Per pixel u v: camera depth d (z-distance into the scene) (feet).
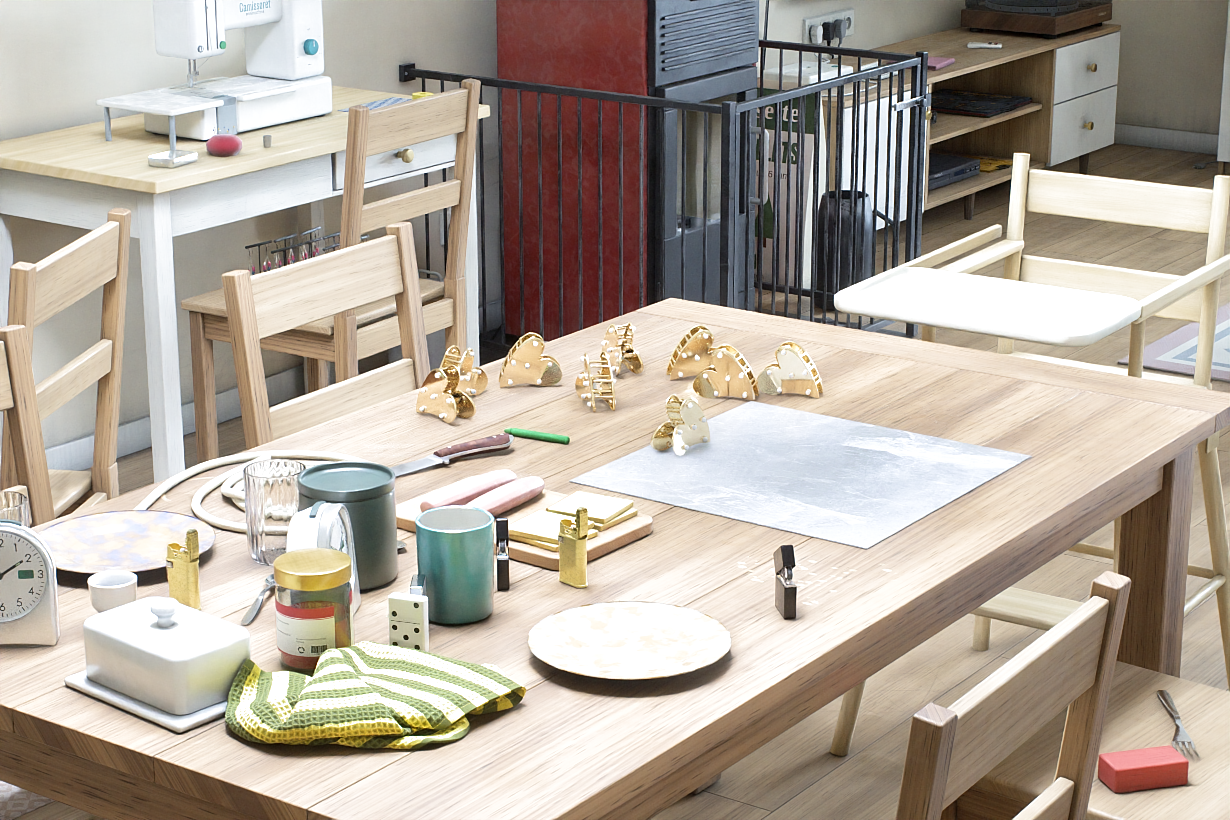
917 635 8.799
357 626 8.037
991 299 11.839
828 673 7.859
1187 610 12.697
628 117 19.213
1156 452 9.809
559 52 19.448
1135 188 12.819
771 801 12.373
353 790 6.874
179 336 18.038
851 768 12.739
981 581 9.161
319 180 16.436
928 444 9.868
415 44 19.652
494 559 8.631
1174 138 28.620
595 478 9.465
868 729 13.201
